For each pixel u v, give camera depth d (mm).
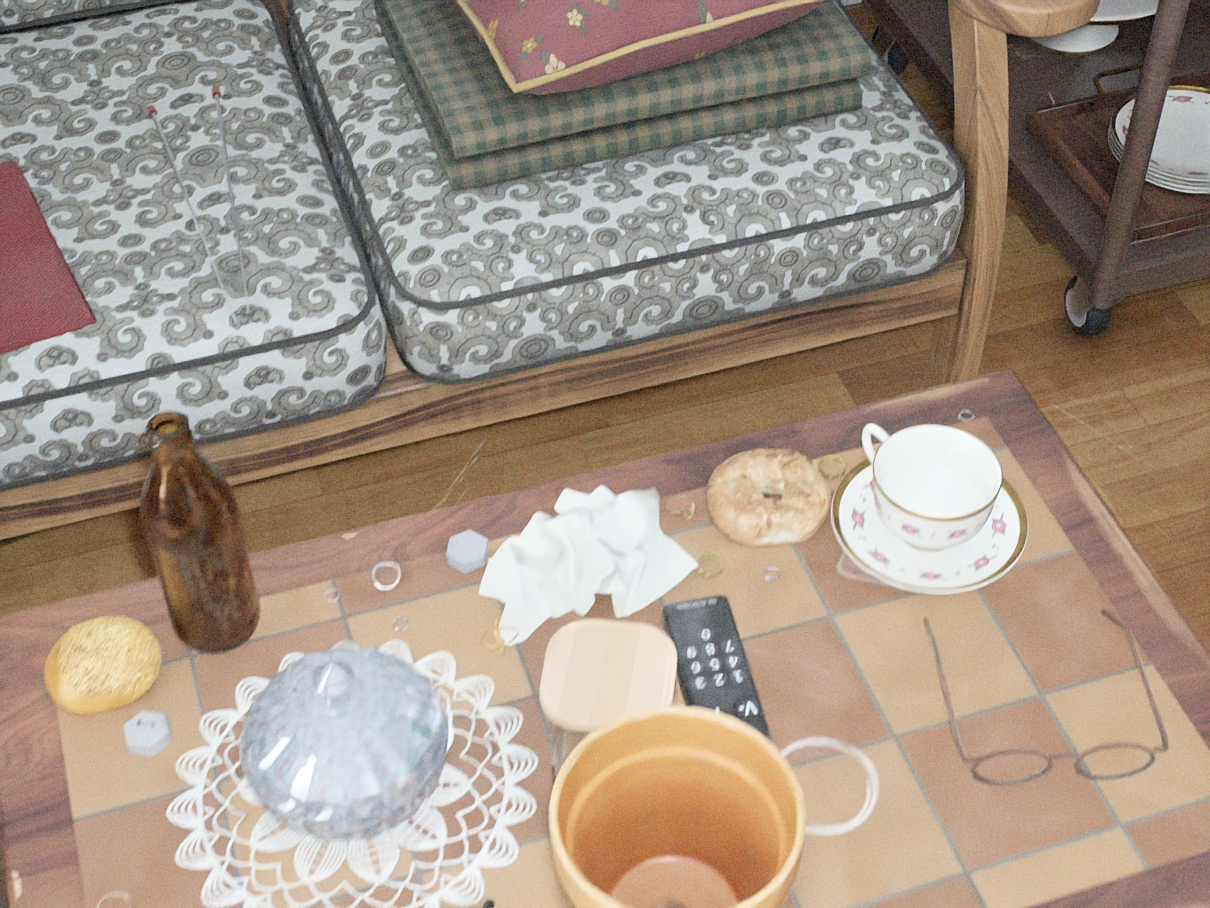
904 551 1306
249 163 1781
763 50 1768
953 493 1325
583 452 2087
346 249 1706
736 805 1083
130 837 1155
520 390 1794
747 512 1304
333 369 1660
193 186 1762
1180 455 2077
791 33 1788
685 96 1739
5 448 1602
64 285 1655
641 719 1061
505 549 1243
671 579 1289
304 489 2050
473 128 1698
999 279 2288
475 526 1335
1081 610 1276
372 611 1280
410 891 1127
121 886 1131
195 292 1651
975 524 1265
